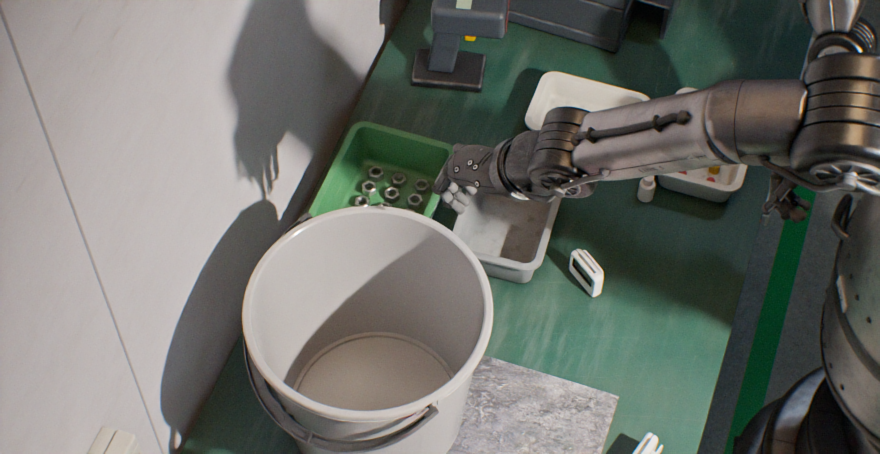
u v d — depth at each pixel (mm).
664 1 2068
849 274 1620
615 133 1253
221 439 1746
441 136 2019
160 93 1406
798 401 2107
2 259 1190
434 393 1502
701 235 1915
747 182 1965
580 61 2098
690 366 1798
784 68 2086
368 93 2067
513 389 1781
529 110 1993
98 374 1452
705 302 1853
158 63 1381
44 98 1182
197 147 1539
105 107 1297
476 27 1949
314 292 1718
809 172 1149
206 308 1711
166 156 1464
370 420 1490
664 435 1743
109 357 1467
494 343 1821
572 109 1339
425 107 2050
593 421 1754
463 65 2075
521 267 1816
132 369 1535
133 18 1301
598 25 2067
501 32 1953
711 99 1175
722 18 2145
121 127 1341
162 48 1380
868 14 3238
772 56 2100
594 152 1286
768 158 1174
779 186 1733
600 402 1769
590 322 1837
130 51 1314
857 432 1906
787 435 2075
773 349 2731
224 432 1752
